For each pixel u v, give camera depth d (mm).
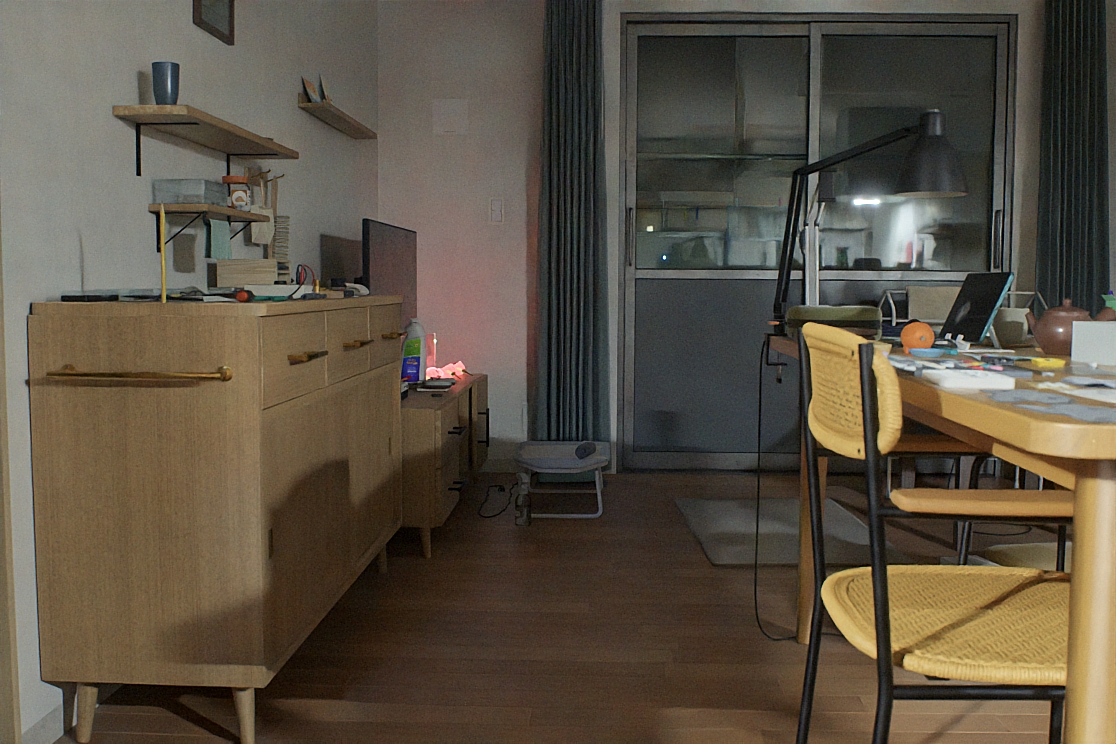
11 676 1800
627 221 4791
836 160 2302
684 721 2080
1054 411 993
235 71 2902
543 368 4679
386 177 4749
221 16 2763
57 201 1959
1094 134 4492
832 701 2180
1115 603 1000
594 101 4585
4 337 1774
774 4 4624
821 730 2037
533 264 4753
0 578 1787
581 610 2791
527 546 3470
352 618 2709
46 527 1881
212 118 2301
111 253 2182
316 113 3633
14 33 1802
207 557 1873
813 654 1576
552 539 3567
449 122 4694
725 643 2537
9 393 1805
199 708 2121
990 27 4628
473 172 4732
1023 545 3197
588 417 4680
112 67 2172
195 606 1881
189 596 1880
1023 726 2050
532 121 4705
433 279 4776
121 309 1845
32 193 1871
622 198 4740
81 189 2050
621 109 4710
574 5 4520
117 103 2198
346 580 2500
